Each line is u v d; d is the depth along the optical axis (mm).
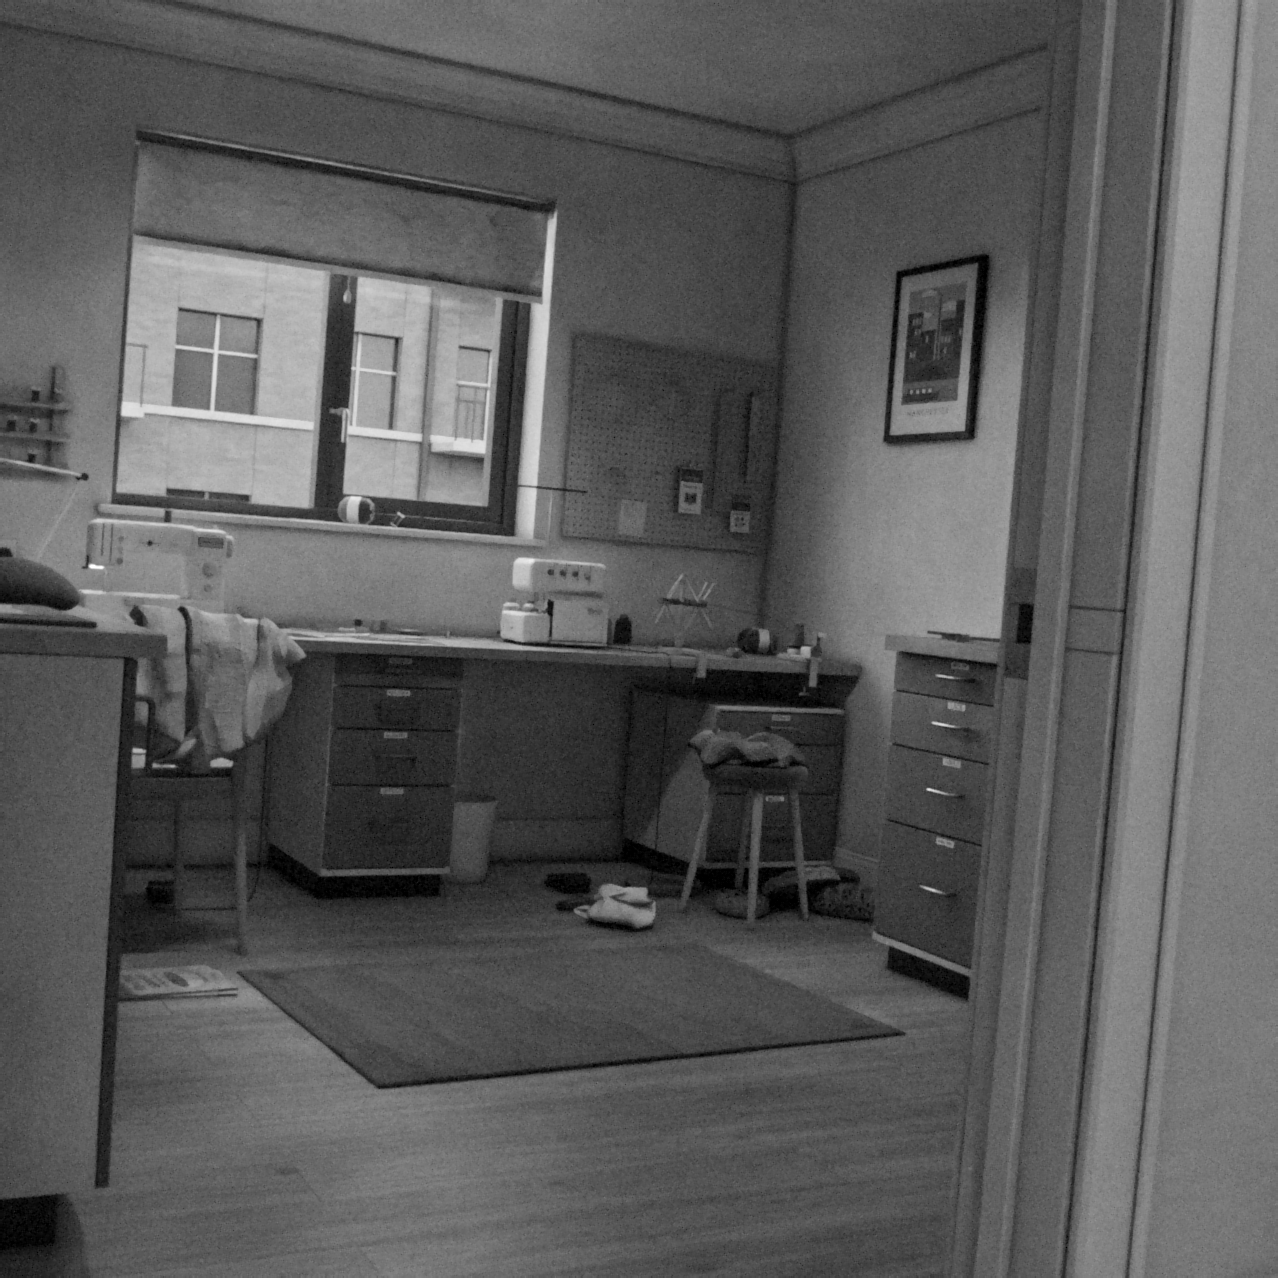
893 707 4453
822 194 5882
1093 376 1441
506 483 5774
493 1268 2392
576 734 5793
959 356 5131
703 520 5940
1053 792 1462
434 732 4905
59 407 4863
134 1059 3217
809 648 5427
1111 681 1407
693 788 5455
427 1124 2982
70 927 2322
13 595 2768
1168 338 1380
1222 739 1472
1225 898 1489
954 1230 1559
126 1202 2521
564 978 4086
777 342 6055
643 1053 3500
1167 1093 1474
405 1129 2947
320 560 5321
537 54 5153
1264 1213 1547
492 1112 3075
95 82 4890
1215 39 1382
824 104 5462
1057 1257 1429
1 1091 2294
